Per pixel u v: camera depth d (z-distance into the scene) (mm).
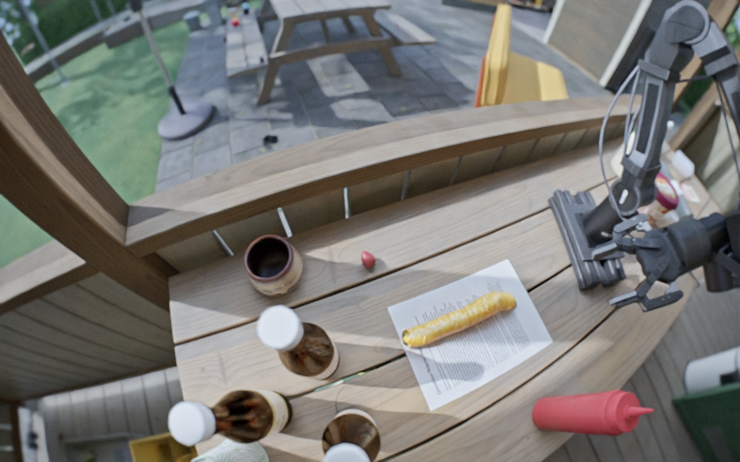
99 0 3601
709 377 858
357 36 2882
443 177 616
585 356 391
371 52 2639
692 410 842
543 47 3343
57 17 3109
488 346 404
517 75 1800
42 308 362
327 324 413
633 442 901
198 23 3160
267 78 1929
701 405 787
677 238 252
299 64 2459
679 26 183
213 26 3234
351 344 400
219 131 1903
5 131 128
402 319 423
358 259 473
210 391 343
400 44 2069
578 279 461
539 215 543
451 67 2567
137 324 587
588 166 646
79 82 2680
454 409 354
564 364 386
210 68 2472
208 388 345
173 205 380
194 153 1777
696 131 1671
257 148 1807
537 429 333
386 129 483
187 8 3570
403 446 326
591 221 451
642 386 1061
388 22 2101
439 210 534
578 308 438
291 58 1836
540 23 4168
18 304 277
